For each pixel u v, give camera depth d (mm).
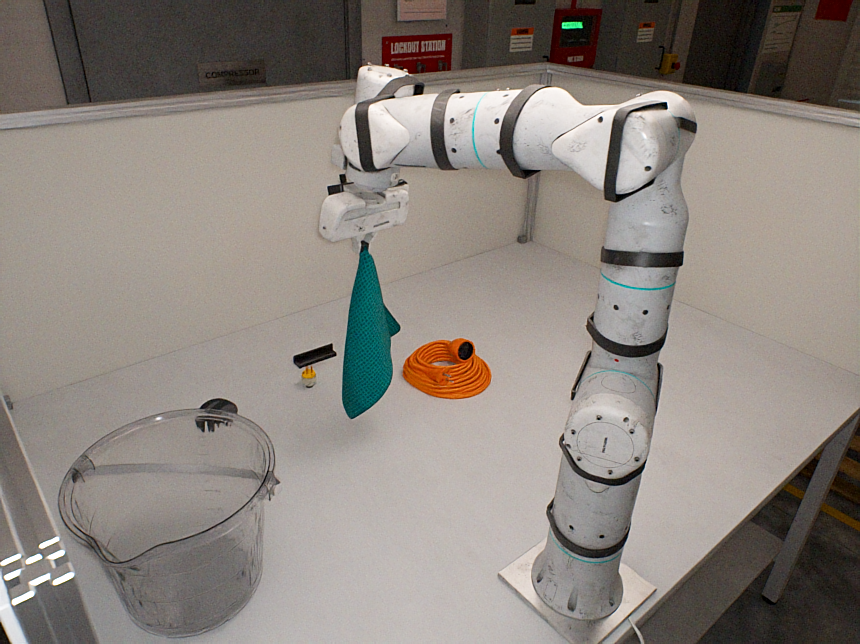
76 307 1549
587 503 960
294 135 1740
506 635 1040
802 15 4312
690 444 1478
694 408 1602
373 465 1385
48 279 1483
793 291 1829
